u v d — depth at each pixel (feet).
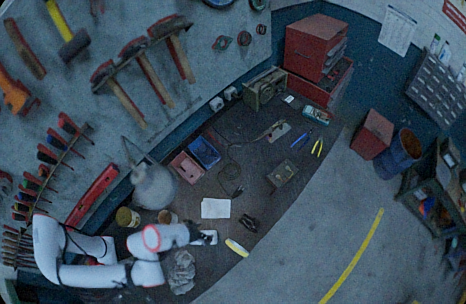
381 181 5.043
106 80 1.253
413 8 1.274
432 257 2.522
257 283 4.230
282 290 3.986
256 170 2.982
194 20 1.746
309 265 4.254
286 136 3.229
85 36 0.812
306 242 4.651
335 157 5.880
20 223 0.807
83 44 0.847
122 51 1.370
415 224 3.740
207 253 2.394
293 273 4.221
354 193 5.094
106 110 1.636
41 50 0.586
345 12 3.199
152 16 1.339
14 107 0.501
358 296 3.198
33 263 0.942
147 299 1.966
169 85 2.168
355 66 4.412
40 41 0.518
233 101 3.678
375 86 4.263
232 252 2.364
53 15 0.430
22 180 0.852
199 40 2.025
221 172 3.053
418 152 3.559
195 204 2.823
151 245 1.262
